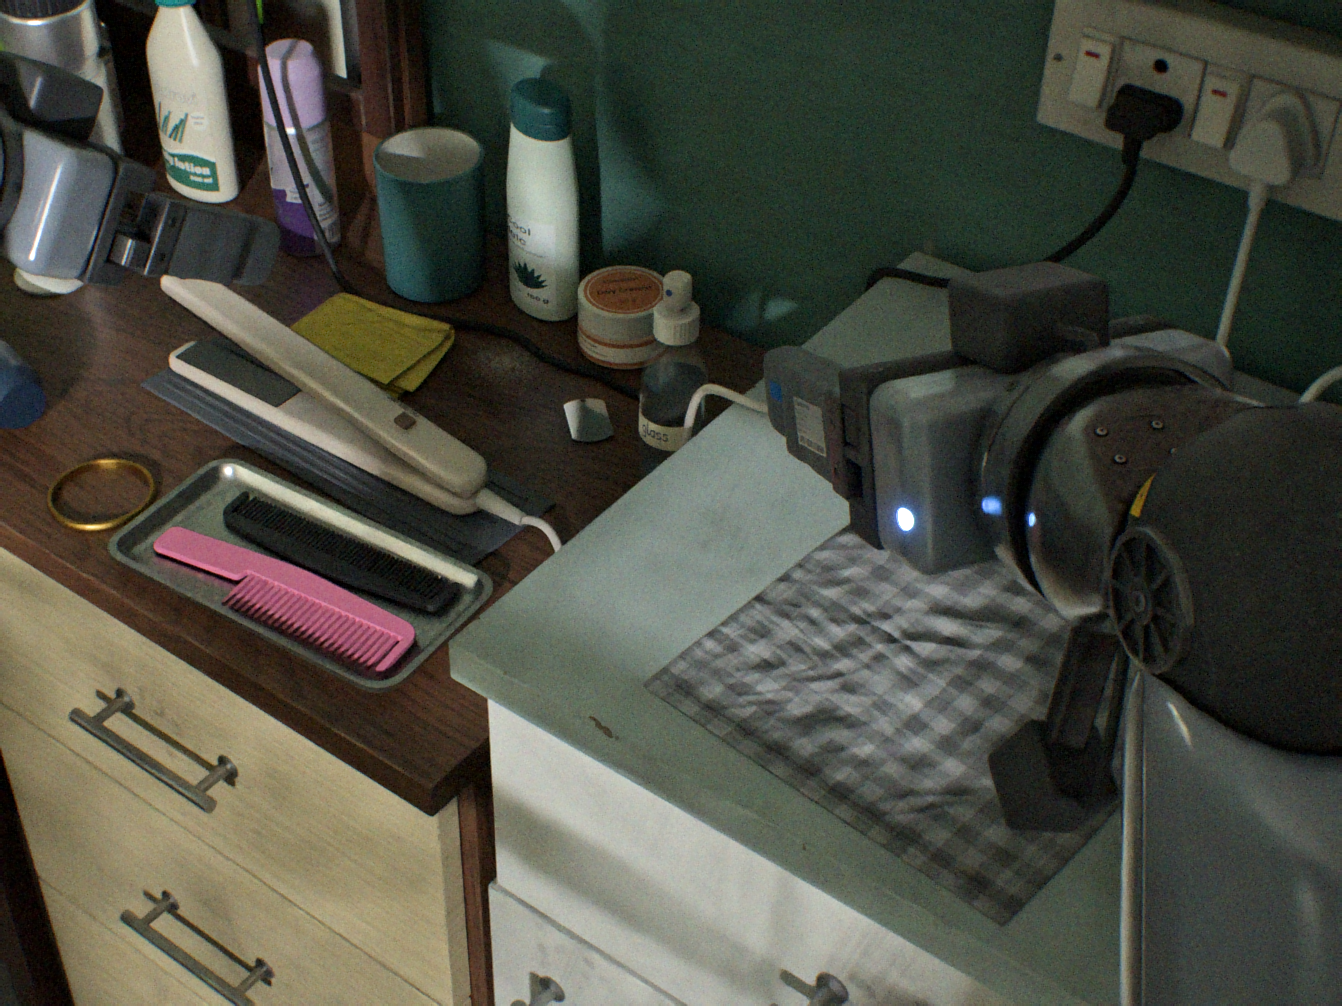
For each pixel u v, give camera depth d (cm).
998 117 112.8
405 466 120.4
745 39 121.7
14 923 160.5
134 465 123.0
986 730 88.5
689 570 97.4
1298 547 38.2
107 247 73.8
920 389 50.6
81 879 148.3
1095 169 110.5
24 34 135.8
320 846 118.2
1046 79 105.7
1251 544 38.7
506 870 104.9
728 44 122.7
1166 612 40.0
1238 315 109.5
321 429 123.5
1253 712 39.8
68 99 73.3
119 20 155.2
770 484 102.5
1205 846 40.7
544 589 96.5
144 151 154.7
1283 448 39.5
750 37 121.3
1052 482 44.9
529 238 131.6
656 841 93.9
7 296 139.1
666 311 114.2
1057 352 51.0
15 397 124.3
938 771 86.7
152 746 126.6
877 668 91.7
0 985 183.2
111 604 115.7
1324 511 38.4
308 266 141.5
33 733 138.8
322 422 124.0
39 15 135.1
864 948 87.5
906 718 89.2
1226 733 40.2
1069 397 47.8
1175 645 39.8
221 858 128.9
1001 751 52.9
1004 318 50.4
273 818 120.5
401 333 133.0
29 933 162.7
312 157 137.1
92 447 125.4
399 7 135.5
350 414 119.8
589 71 131.7
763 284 131.7
